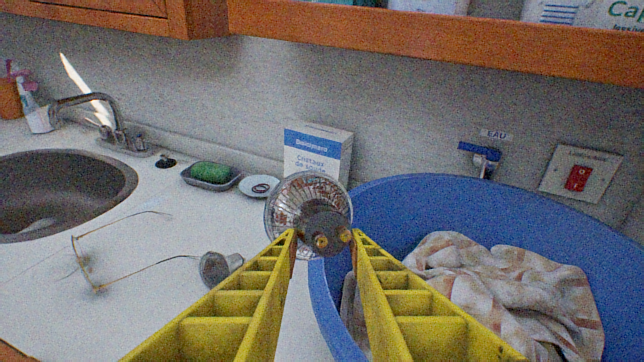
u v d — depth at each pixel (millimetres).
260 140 742
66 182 836
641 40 300
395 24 374
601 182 503
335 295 387
